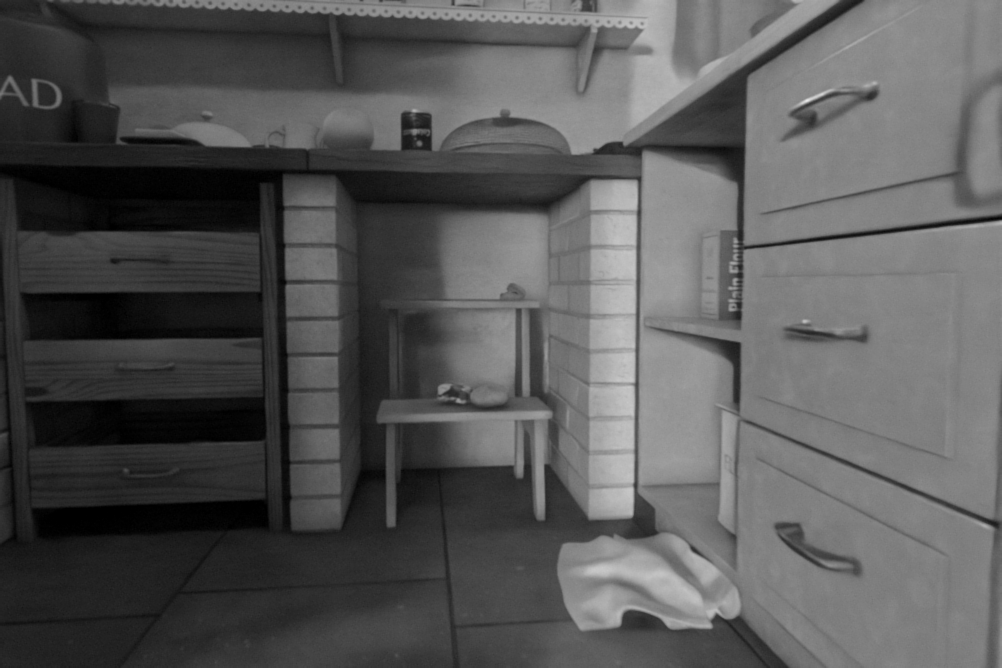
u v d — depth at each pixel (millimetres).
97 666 941
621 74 1951
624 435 1516
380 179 1485
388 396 1932
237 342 1415
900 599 625
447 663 946
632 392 1512
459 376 1953
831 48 725
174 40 1797
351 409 1677
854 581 691
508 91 1914
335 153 1369
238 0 1633
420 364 1937
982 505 536
